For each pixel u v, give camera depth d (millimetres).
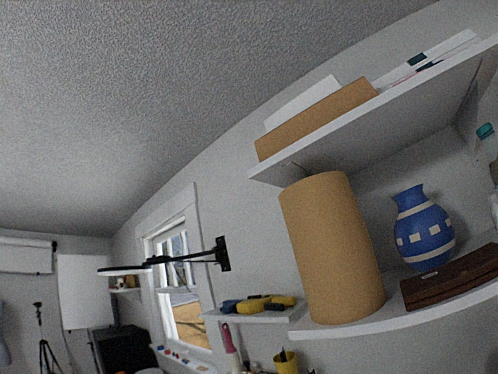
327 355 457
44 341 787
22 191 753
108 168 908
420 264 279
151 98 621
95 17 293
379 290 251
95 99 524
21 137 470
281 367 446
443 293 159
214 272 824
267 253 674
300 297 564
